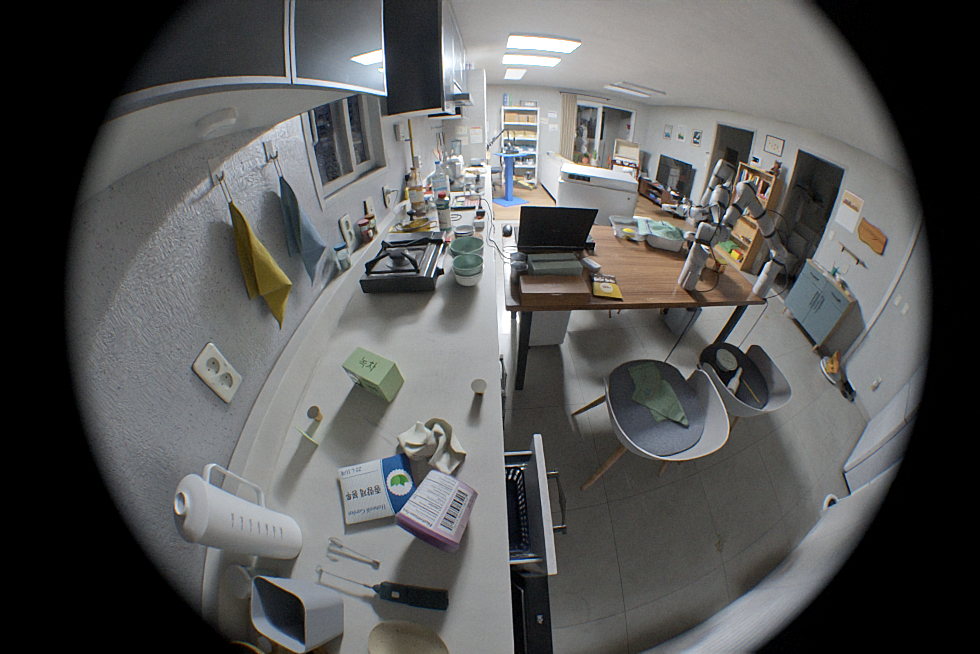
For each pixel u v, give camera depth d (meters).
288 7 0.090
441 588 0.233
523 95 4.410
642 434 0.740
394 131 1.249
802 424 0.867
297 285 0.596
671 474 0.956
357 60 0.282
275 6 0.074
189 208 0.217
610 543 0.742
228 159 0.287
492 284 0.894
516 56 2.176
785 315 1.853
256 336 0.427
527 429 1.266
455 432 0.482
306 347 0.560
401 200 1.493
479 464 0.428
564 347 1.725
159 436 0.116
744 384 0.818
